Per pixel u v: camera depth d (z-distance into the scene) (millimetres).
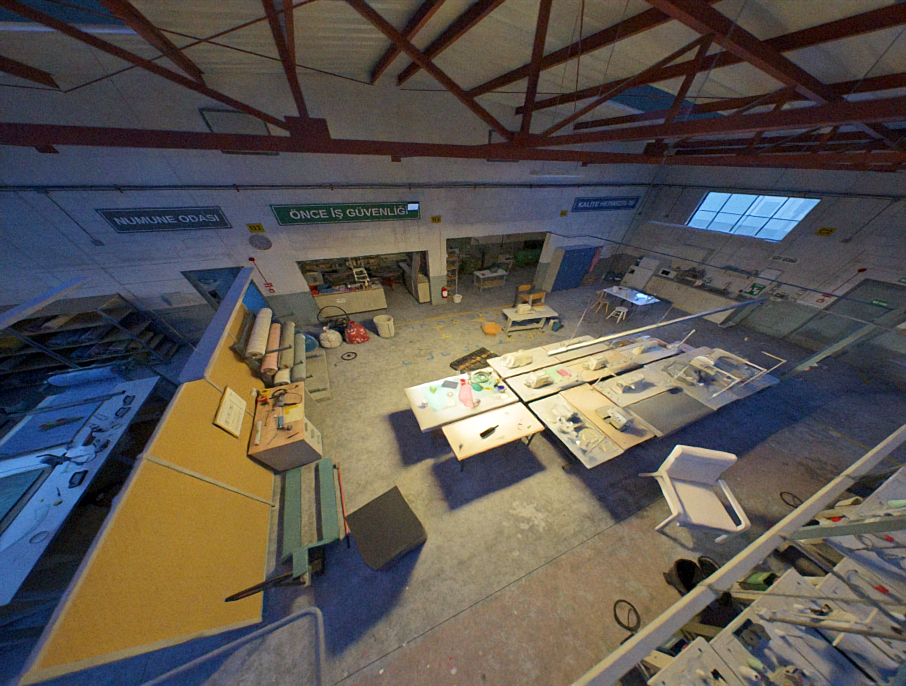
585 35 2560
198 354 1789
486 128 5035
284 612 2401
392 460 3662
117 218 4075
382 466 3586
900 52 2259
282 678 2092
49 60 2728
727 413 4472
